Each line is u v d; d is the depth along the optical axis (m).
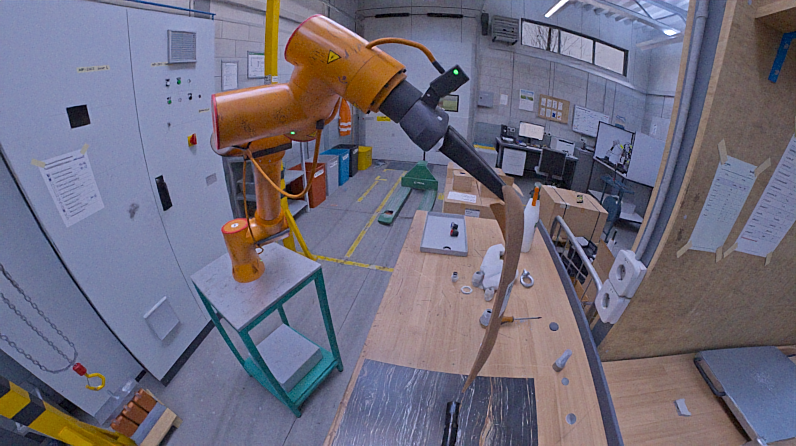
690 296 0.347
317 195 3.382
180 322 1.190
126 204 0.796
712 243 0.278
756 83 0.132
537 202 0.875
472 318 0.662
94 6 0.357
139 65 0.660
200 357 1.281
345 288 2.070
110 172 0.676
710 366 0.306
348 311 1.850
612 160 3.624
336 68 0.250
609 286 0.465
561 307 0.673
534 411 0.401
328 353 1.350
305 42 0.233
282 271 0.964
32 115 0.300
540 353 0.538
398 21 4.075
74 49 0.360
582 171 4.149
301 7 2.473
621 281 0.419
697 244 0.294
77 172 0.511
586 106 3.978
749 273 0.263
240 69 1.963
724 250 0.272
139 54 0.636
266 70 1.537
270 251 1.079
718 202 0.243
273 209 0.841
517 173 4.416
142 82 0.714
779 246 0.207
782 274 0.222
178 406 0.921
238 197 2.309
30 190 0.339
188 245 1.277
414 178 3.785
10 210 0.377
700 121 0.214
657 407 0.310
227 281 0.878
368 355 0.558
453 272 0.789
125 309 0.790
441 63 4.333
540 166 3.681
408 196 3.781
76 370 0.433
